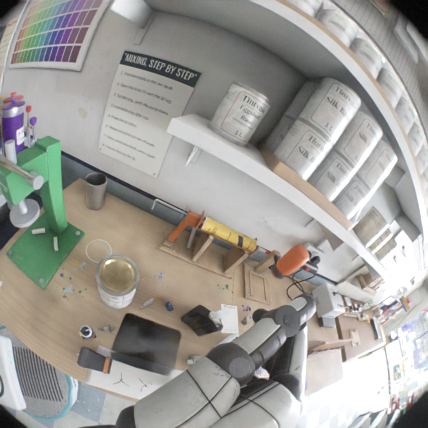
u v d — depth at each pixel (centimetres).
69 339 25.9
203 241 59.1
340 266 82.1
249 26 22.6
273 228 71.1
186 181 63.3
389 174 32.4
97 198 55.3
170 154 57.4
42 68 32.1
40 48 23.5
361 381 103.7
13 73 26.5
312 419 61.8
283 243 75.8
